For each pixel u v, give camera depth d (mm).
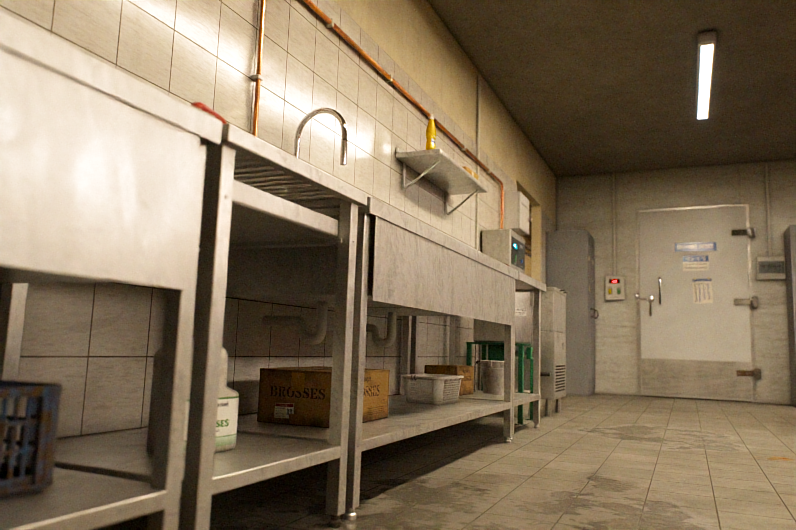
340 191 1599
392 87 3471
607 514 1820
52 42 874
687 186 7290
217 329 1199
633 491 2139
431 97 4028
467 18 4195
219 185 1217
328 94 2838
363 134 3141
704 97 5113
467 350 4169
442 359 4082
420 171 3731
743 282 6848
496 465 2537
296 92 2602
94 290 1690
